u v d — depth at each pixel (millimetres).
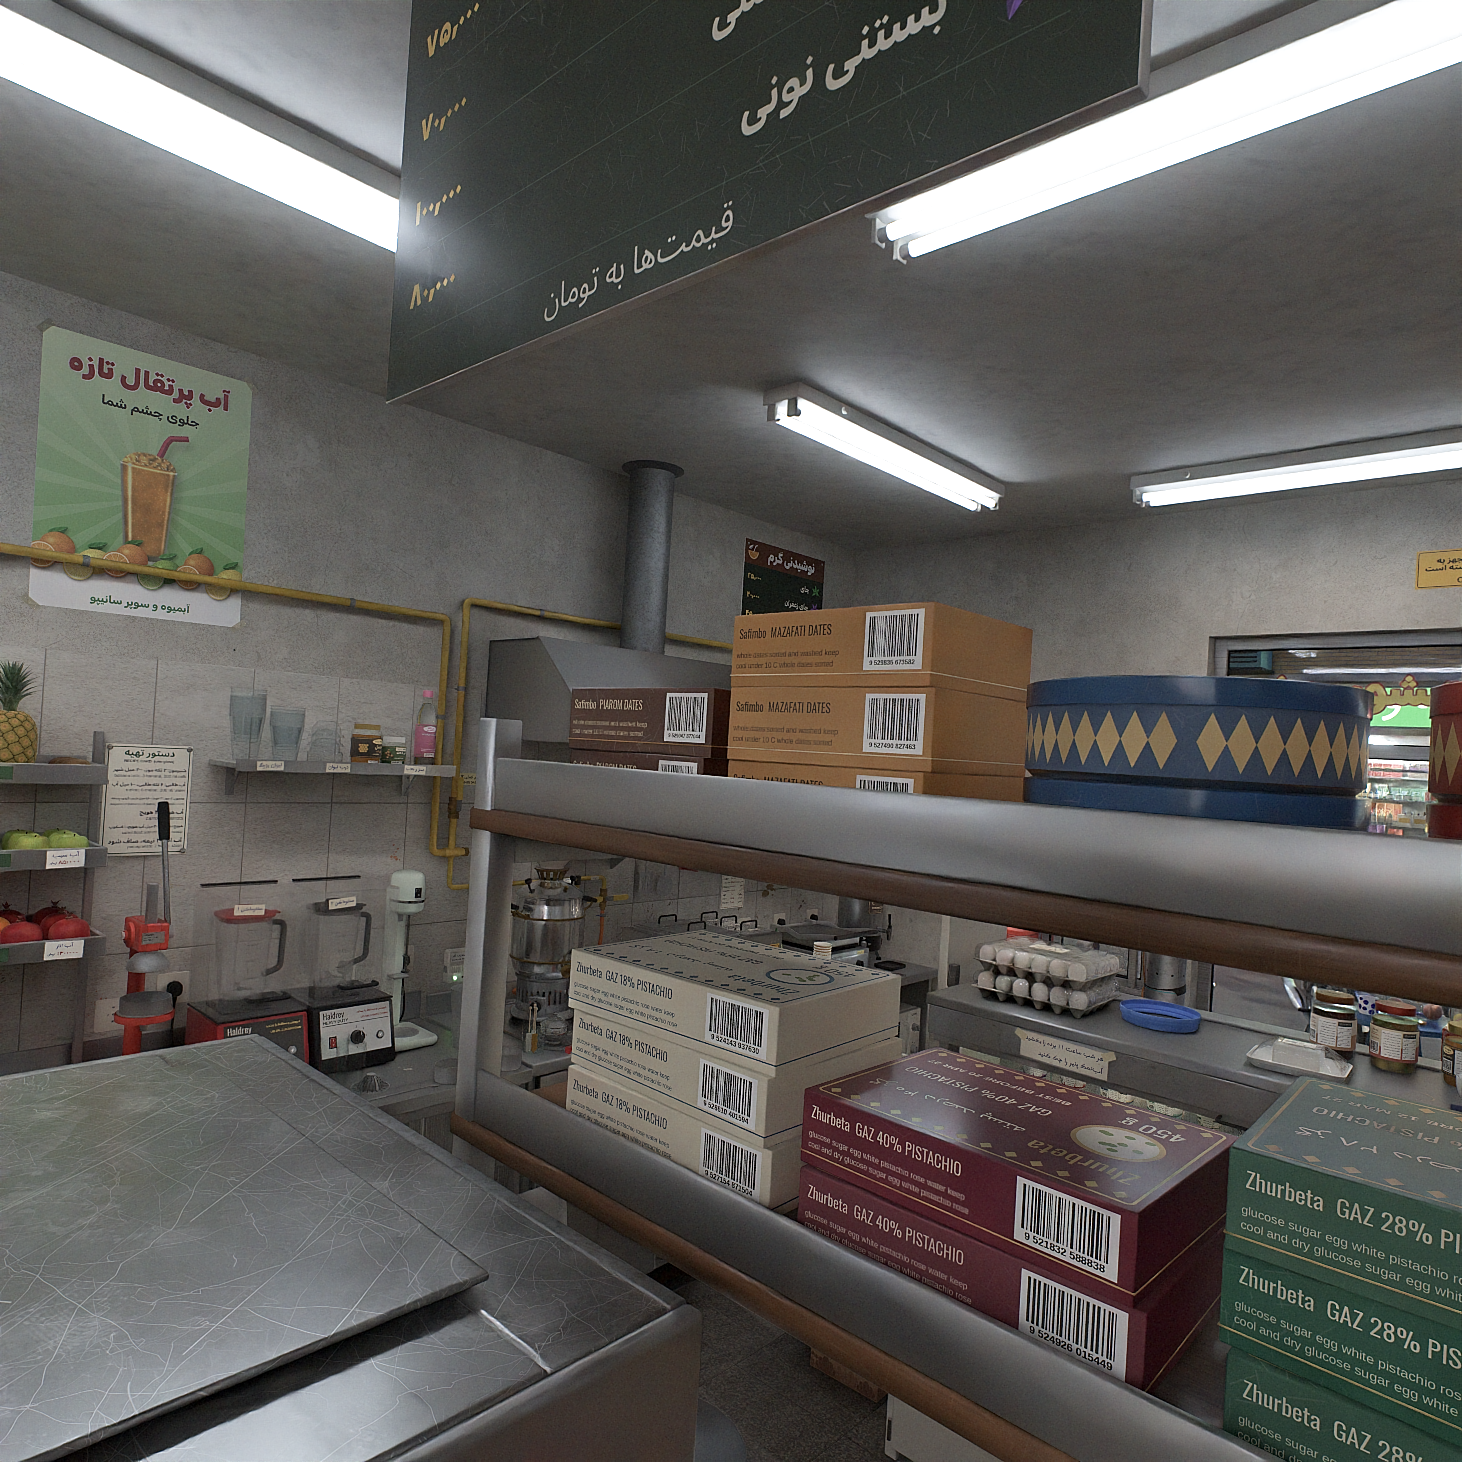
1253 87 1359
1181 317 2209
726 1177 632
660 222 580
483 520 3328
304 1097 638
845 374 2654
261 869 2823
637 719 733
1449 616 3220
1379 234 1832
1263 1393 413
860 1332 492
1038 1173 492
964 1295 512
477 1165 745
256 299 2405
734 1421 2658
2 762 2197
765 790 554
